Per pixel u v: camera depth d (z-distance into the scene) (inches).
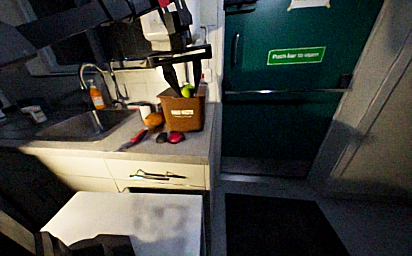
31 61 43.93
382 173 41.83
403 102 32.36
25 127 31.10
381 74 31.03
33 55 5.50
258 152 54.07
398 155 38.48
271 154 53.60
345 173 43.78
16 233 7.12
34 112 31.87
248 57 39.42
